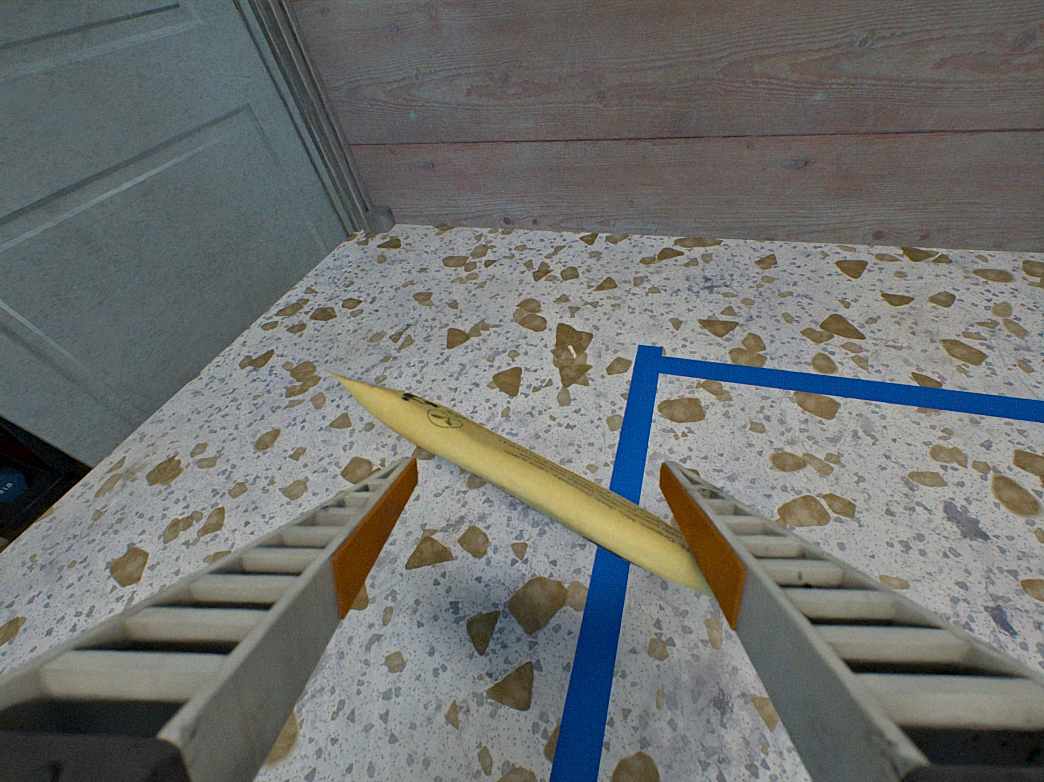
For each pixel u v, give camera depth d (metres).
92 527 0.338
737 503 0.113
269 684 0.068
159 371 1.095
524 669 0.237
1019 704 0.058
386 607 0.268
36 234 0.848
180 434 0.395
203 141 1.110
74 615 0.291
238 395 0.420
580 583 0.263
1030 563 0.239
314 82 0.496
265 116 1.243
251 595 0.079
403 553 0.291
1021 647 0.216
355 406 0.389
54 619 0.291
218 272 1.193
